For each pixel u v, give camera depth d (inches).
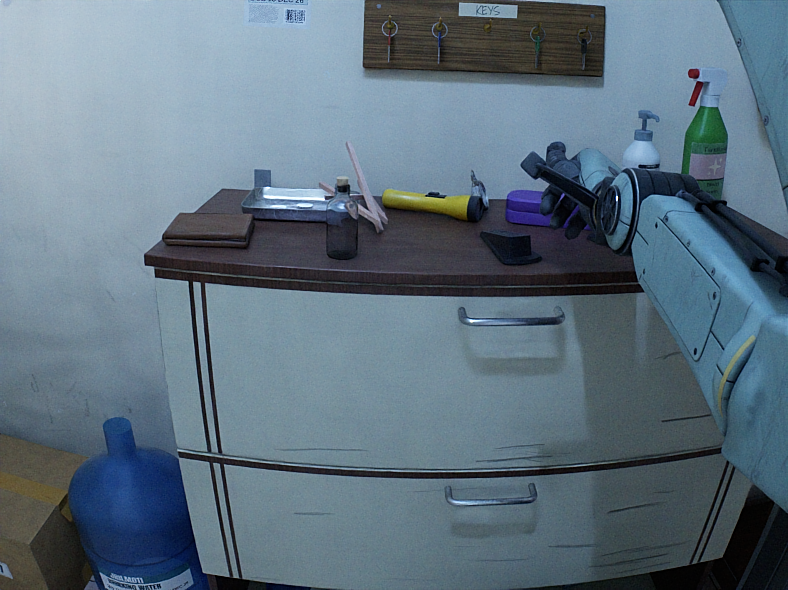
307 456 27.98
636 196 16.55
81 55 39.63
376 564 28.87
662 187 16.67
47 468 38.38
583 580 29.33
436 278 26.84
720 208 14.06
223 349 27.31
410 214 36.17
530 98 40.34
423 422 27.82
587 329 27.43
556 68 39.54
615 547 29.06
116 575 31.28
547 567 29.11
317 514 28.41
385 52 39.30
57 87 39.83
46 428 42.70
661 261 13.98
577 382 27.72
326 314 27.16
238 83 39.99
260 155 40.48
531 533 28.76
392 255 28.97
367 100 40.21
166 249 27.56
